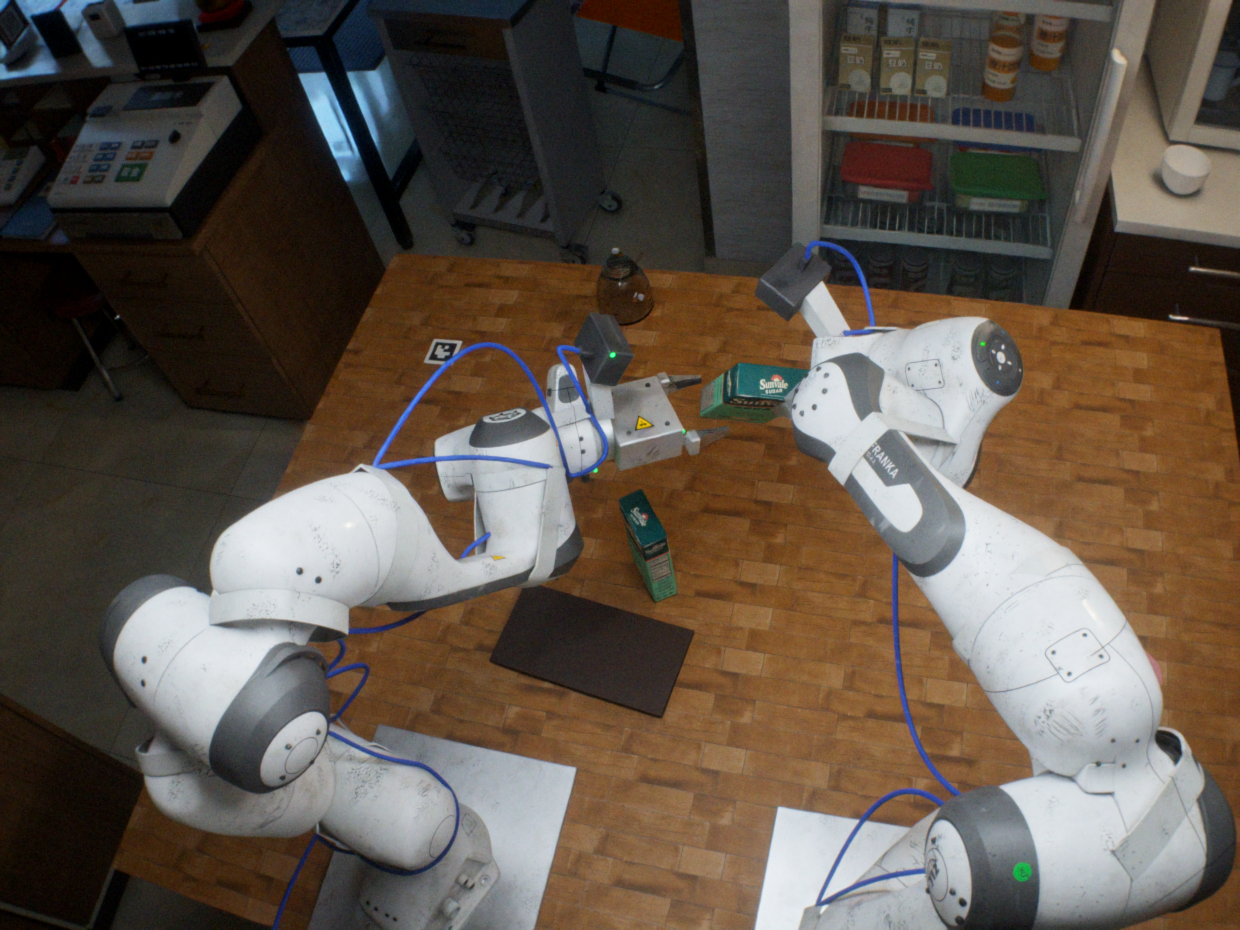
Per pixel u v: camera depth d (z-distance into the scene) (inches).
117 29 88.70
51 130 97.96
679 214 121.14
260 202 90.58
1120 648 21.98
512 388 68.07
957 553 25.66
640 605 57.28
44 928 71.45
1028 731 22.57
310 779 32.79
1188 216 64.04
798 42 59.84
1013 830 21.05
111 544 104.12
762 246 108.05
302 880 50.34
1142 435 58.90
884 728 51.05
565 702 54.46
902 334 35.36
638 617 56.07
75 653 96.53
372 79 150.33
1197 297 70.21
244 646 27.07
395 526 30.86
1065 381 62.07
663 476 62.19
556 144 105.20
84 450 113.03
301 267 99.21
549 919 47.73
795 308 36.66
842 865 46.97
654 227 120.36
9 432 117.10
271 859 51.20
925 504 26.54
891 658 53.23
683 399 65.46
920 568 26.30
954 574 25.72
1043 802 21.70
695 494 61.10
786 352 66.57
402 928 45.55
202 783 28.35
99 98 85.87
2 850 66.00
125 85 86.33
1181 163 65.62
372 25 160.51
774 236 106.31
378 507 30.55
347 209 106.28
